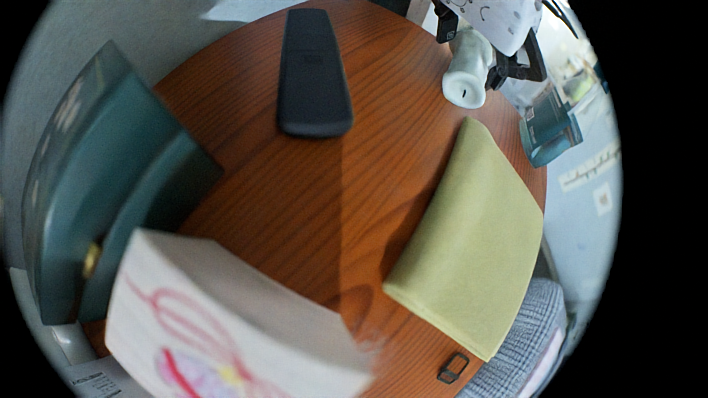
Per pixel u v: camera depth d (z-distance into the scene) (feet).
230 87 0.492
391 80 0.507
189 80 0.511
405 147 0.435
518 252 0.322
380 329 0.310
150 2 0.297
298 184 0.405
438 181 0.409
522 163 0.436
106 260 0.189
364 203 0.393
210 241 0.337
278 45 0.554
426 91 0.501
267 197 0.396
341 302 0.332
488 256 0.329
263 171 0.413
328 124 0.370
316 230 0.376
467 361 0.242
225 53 0.549
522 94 2.448
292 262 0.357
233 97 0.479
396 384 0.254
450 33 0.469
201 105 0.474
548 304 0.928
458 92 0.453
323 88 0.396
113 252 0.201
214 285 0.179
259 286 0.265
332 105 0.382
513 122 0.497
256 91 0.484
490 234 0.347
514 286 0.287
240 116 0.458
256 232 0.374
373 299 0.332
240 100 0.475
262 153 0.426
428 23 0.825
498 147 0.424
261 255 0.360
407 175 0.413
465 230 0.338
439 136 0.449
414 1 0.663
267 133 0.442
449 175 0.383
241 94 0.482
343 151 0.429
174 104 0.480
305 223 0.381
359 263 0.356
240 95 0.481
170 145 0.230
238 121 0.454
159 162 0.225
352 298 0.334
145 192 0.224
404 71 0.525
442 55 0.585
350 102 0.391
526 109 2.561
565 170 1.495
